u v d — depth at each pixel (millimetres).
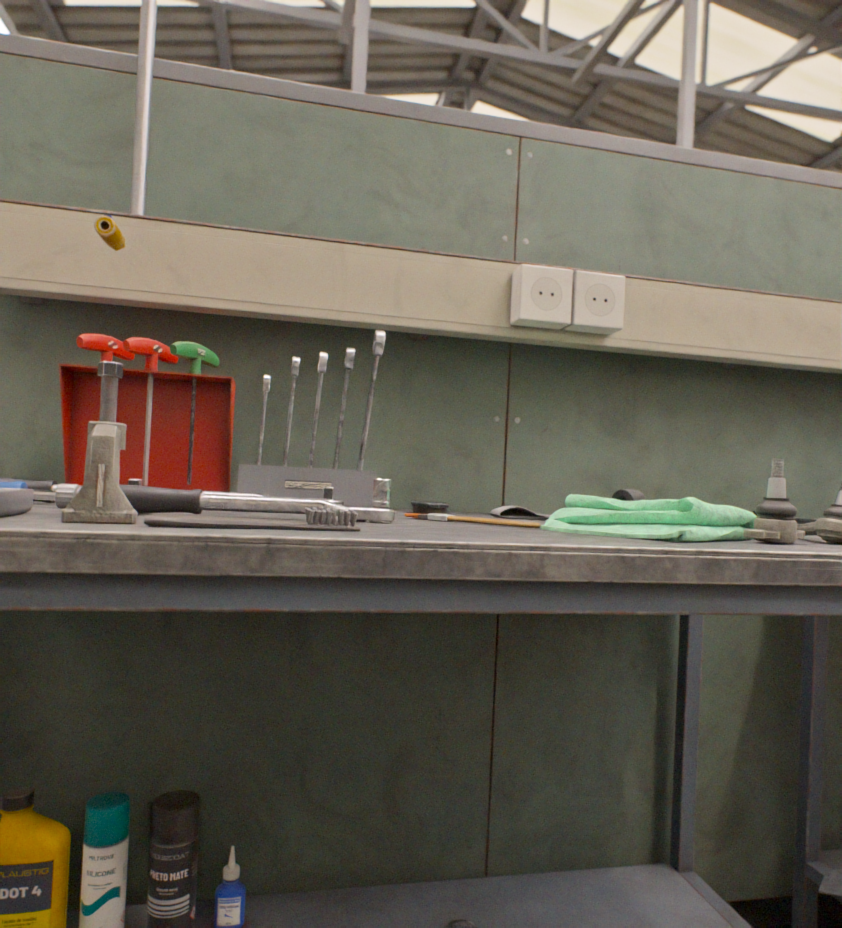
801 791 1255
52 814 1026
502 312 1076
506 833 1180
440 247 1158
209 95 1078
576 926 1021
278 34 5398
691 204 1260
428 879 1150
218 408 957
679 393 1254
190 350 889
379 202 1136
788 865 1300
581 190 1213
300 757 1105
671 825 1208
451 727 1159
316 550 524
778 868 1295
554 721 1199
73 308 1035
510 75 6224
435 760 1153
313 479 910
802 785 1253
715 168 1273
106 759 1043
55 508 722
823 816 1317
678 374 1253
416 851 1146
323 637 1114
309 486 909
